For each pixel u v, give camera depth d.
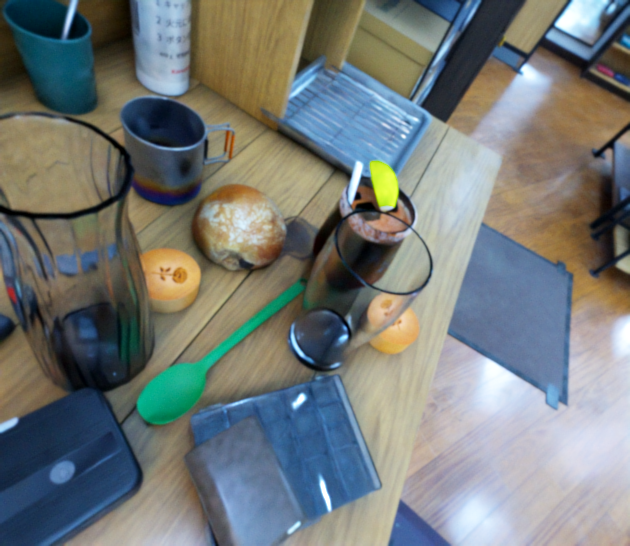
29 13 0.440
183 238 0.432
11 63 0.470
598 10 3.648
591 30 3.745
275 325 0.409
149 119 0.437
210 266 0.423
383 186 0.385
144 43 0.499
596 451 1.530
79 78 0.449
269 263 0.434
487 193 0.678
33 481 0.260
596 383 1.725
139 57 0.517
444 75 1.858
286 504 0.264
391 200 0.387
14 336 0.330
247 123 0.577
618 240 2.200
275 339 0.400
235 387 0.361
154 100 0.423
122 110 0.394
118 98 0.518
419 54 0.995
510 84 3.253
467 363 1.565
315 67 0.684
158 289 0.364
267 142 0.568
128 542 0.283
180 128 0.452
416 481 1.245
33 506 0.254
